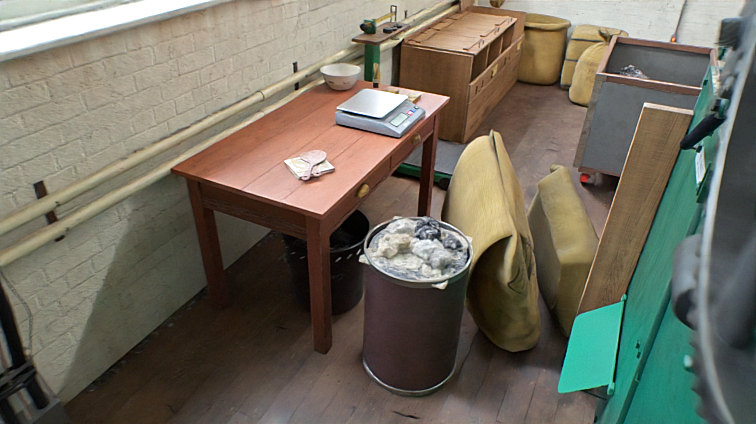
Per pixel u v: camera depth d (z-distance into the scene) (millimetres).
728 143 473
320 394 2088
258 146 2229
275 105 2646
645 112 1652
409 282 1764
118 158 1942
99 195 1910
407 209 3251
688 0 4685
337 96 2746
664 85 2918
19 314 1750
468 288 2394
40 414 1836
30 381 1779
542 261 2401
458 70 3703
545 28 4889
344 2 3095
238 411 2016
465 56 3631
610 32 4529
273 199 1874
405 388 2068
